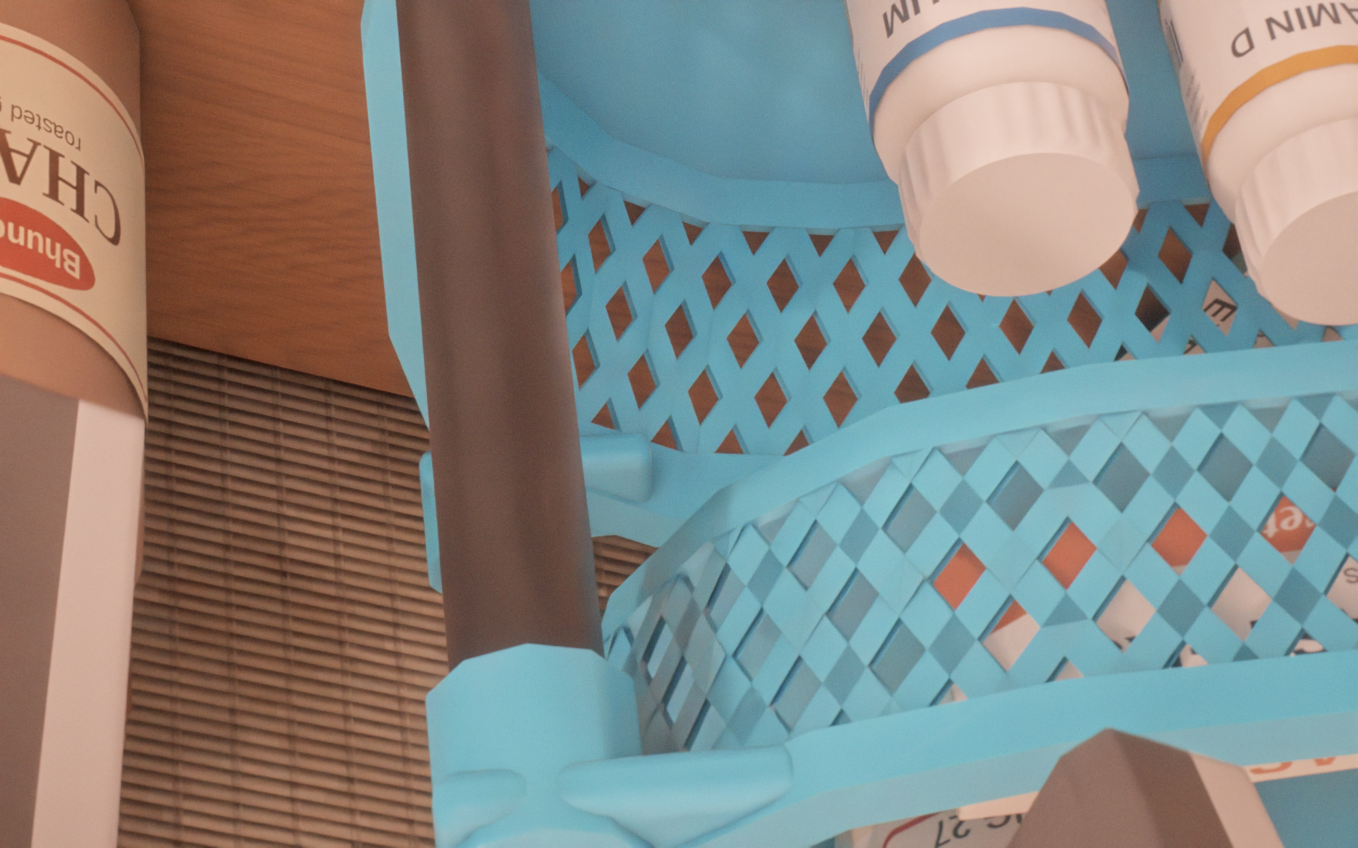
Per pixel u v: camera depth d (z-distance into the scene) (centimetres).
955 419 43.9
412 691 69.4
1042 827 16.2
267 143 67.2
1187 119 68.2
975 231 58.6
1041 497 42.3
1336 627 39.9
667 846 38.6
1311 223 59.2
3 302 55.2
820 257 68.1
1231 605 45.0
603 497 64.0
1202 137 61.9
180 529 69.7
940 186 57.9
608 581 73.8
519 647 39.6
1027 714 38.0
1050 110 58.0
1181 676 38.1
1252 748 38.1
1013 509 46.0
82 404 15.4
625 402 65.2
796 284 71.3
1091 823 15.7
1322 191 58.9
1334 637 39.8
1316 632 39.8
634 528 64.7
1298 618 40.1
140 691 66.5
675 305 66.7
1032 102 58.0
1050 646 40.1
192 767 65.7
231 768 66.1
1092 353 66.8
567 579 40.8
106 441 15.1
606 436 63.9
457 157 45.4
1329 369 43.8
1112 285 72.2
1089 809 15.8
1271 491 42.0
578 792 38.2
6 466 14.5
